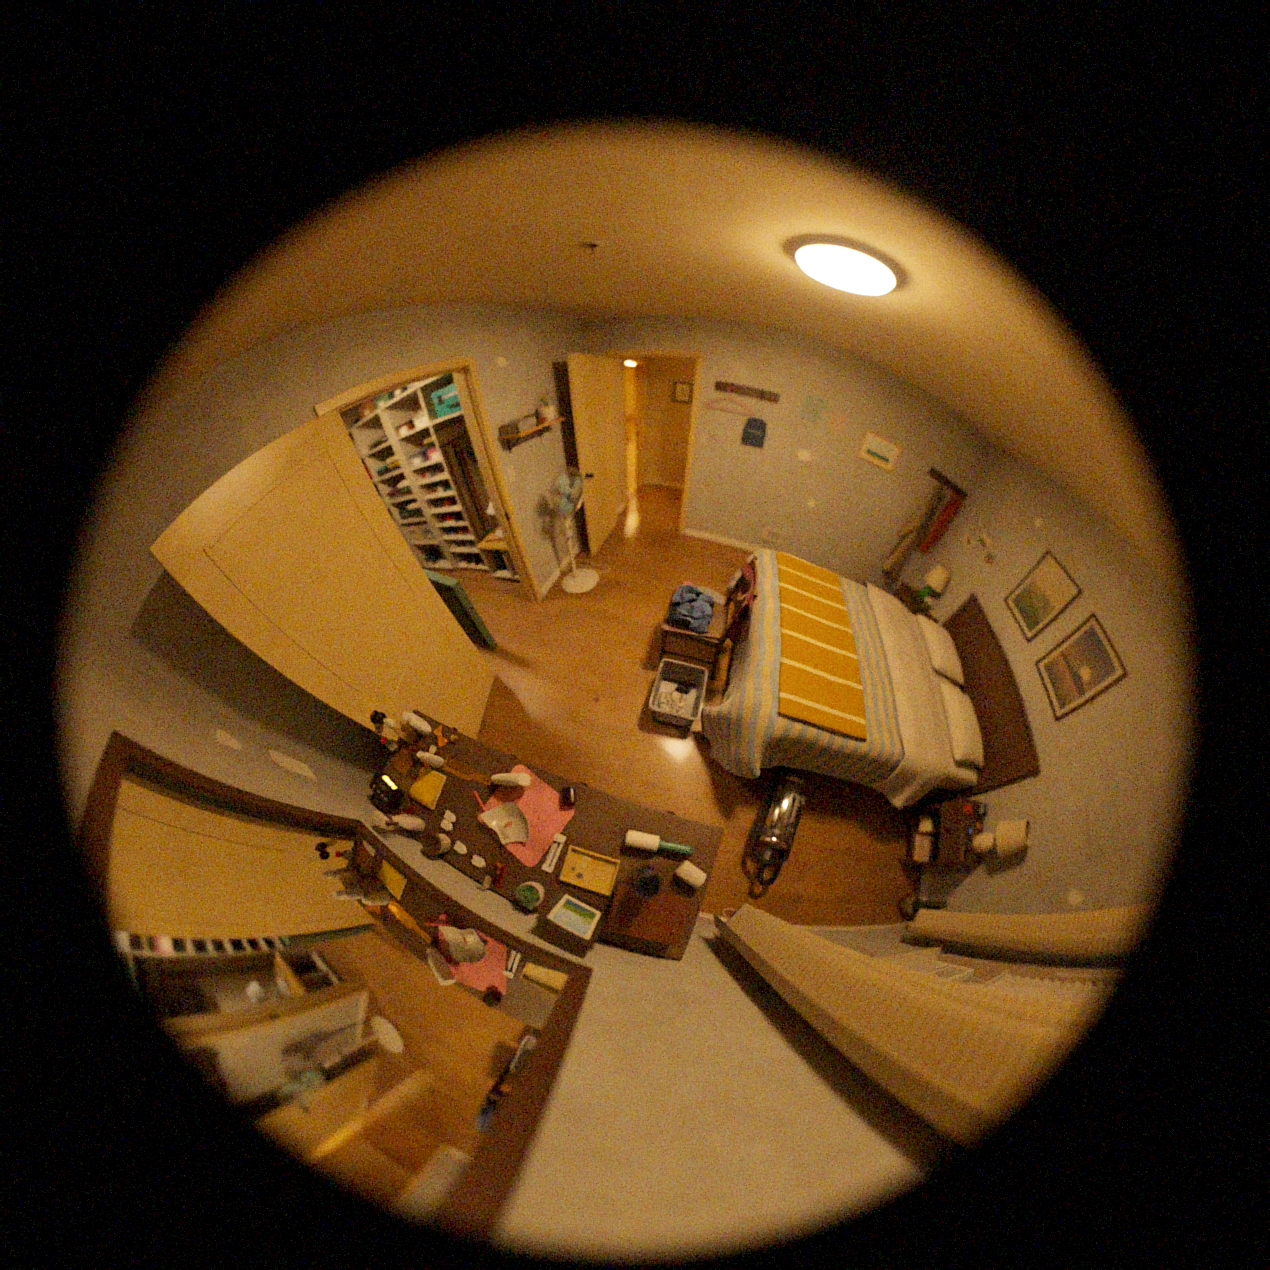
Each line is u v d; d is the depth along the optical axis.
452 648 1.507
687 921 0.683
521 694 2.013
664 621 1.737
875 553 2.150
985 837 0.660
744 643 1.669
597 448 1.990
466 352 0.628
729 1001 0.396
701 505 2.629
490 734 1.860
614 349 1.323
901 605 1.602
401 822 0.712
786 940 0.503
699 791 1.658
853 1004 0.188
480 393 0.886
